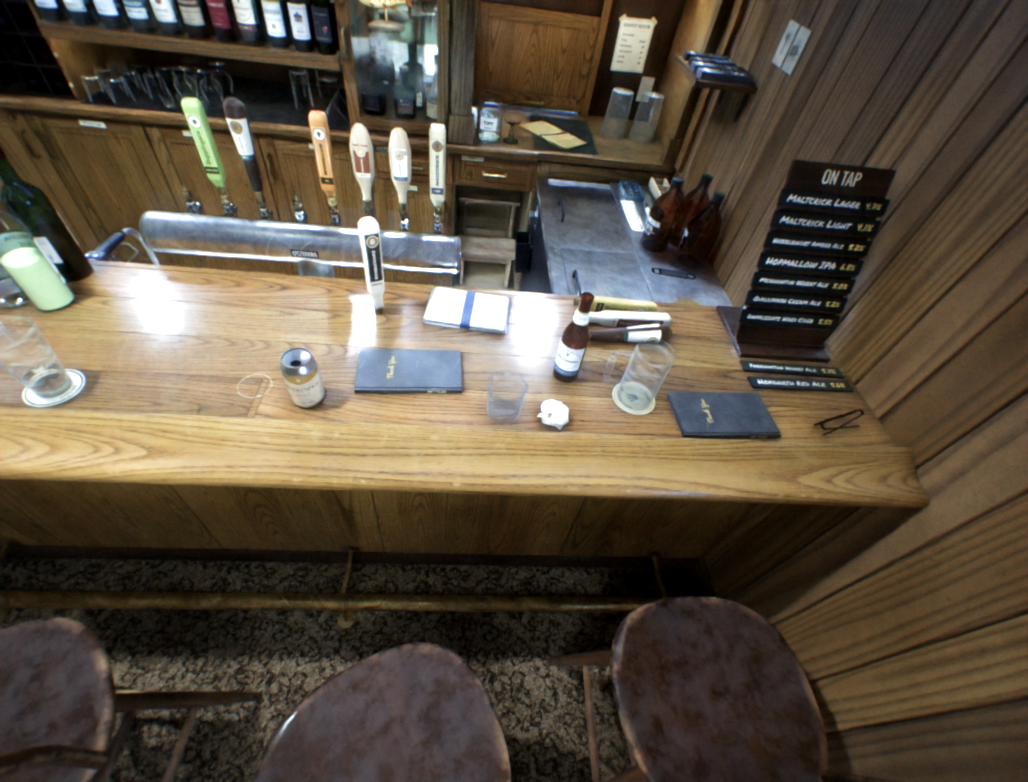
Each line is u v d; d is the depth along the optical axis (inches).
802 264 45.47
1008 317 34.33
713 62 69.18
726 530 67.10
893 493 39.05
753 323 48.02
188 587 67.63
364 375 40.44
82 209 94.29
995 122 35.85
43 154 86.28
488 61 94.62
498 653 66.35
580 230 79.45
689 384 44.78
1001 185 35.23
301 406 37.63
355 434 36.17
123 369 38.76
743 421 41.67
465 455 36.78
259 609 61.22
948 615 37.39
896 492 39.12
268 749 33.75
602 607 65.30
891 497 38.87
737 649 41.90
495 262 109.21
